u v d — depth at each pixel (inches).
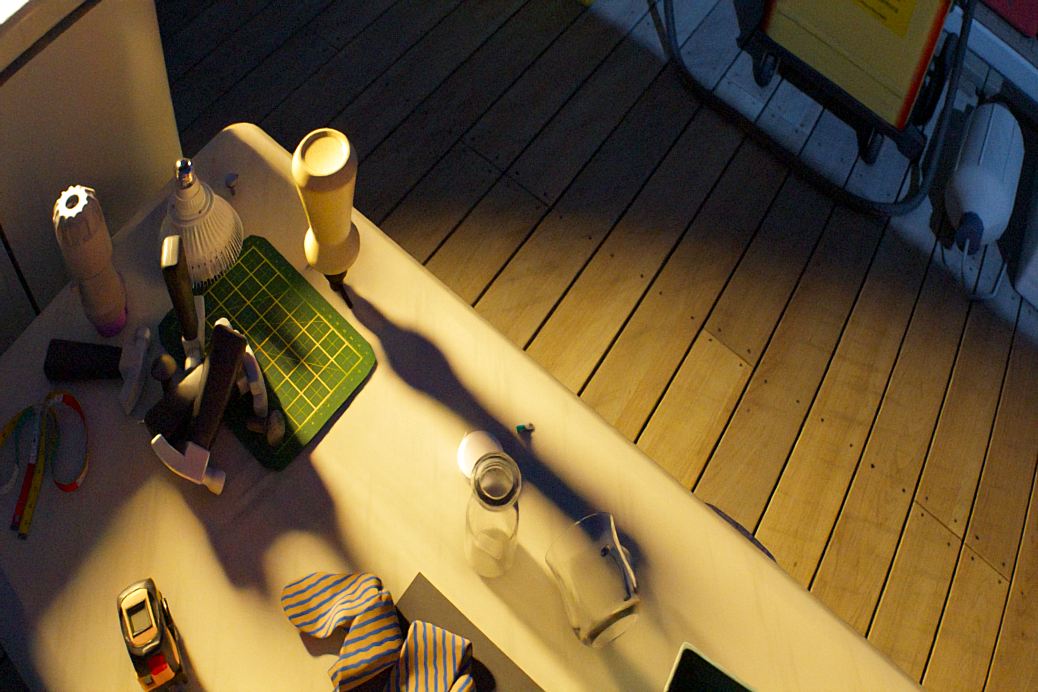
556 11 95.05
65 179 43.23
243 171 43.90
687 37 95.62
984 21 108.70
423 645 32.28
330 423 37.14
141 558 33.10
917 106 95.25
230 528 34.24
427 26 91.32
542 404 38.69
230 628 32.19
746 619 34.48
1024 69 105.93
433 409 38.00
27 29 36.83
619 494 36.84
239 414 36.71
